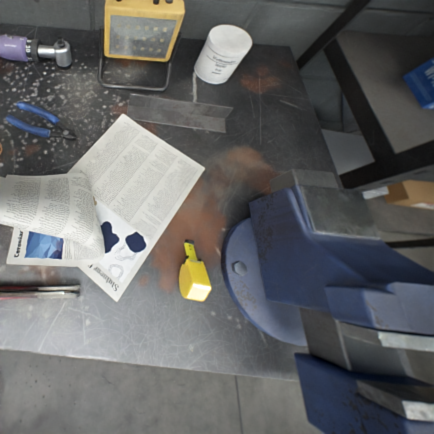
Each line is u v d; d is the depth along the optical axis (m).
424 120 0.443
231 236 0.381
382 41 0.541
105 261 0.374
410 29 0.553
